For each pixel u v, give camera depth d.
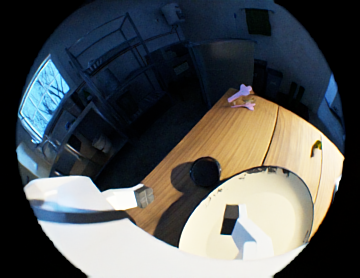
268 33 0.431
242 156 0.141
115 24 0.617
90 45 0.579
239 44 0.384
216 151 0.163
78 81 0.771
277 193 0.081
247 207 0.092
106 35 0.645
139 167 1.151
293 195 0.061
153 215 0.131
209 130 0.193
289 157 0.099
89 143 1.301
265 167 0.102
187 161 0.171
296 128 0.112
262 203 0.085
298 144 0.097
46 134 0.553
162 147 1.209
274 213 0.067
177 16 0.862
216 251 0.067
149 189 0.083
